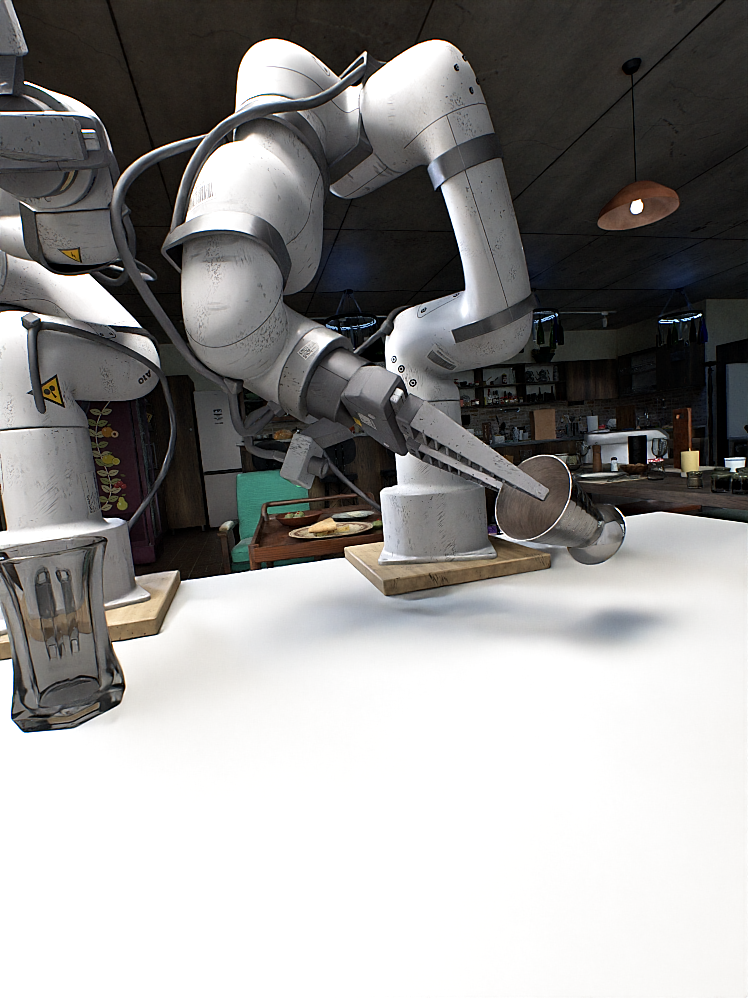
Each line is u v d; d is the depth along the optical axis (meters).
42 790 0.237
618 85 2.606
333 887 0.171
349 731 0.266
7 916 0.169
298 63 0.401
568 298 6.897
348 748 0.251
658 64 2.470
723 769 0.212
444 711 0.277
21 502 0.451
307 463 0.396
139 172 0.358
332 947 0.150
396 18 2.077
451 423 0.349
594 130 2.995
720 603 0.399
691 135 3.125
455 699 0.289
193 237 0.345
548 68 2.442
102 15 1.935
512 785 0.214
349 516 1.904
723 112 2.907
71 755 0.264
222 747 0.261
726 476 1.793
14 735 0.289
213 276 0.347
